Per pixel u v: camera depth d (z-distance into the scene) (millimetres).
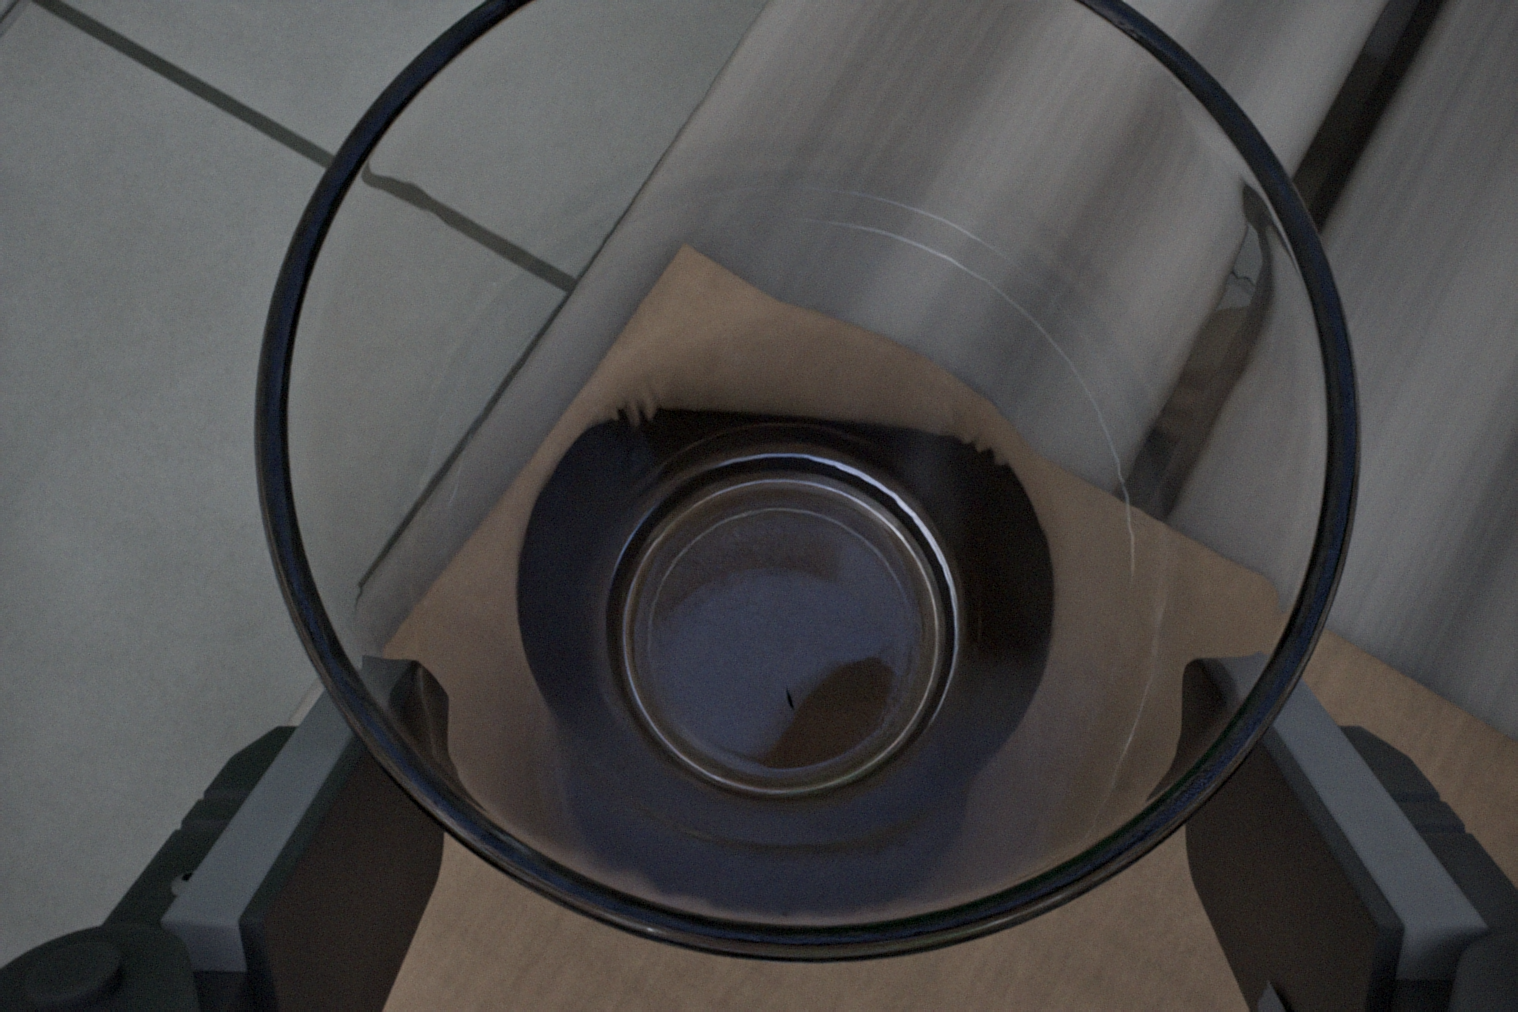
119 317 744
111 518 716
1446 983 81
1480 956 76
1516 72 287
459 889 244
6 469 723
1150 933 242
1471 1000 73
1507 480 266
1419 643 258
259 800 96
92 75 779
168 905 91
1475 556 262
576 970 240
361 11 789
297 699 693
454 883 244
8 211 759
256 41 784
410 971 241
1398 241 278
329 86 777
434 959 241
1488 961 75
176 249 753
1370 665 253
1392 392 270
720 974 240
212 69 780
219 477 722
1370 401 270
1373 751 106
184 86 778
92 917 668
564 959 241
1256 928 102
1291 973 95
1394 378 271
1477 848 94
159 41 785
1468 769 248
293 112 773
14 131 771
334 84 778
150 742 688
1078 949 241
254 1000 85
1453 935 80
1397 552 262
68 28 787
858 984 240
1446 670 257
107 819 679
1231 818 108
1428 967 81
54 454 725
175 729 690
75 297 747
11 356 738
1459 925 80
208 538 714
